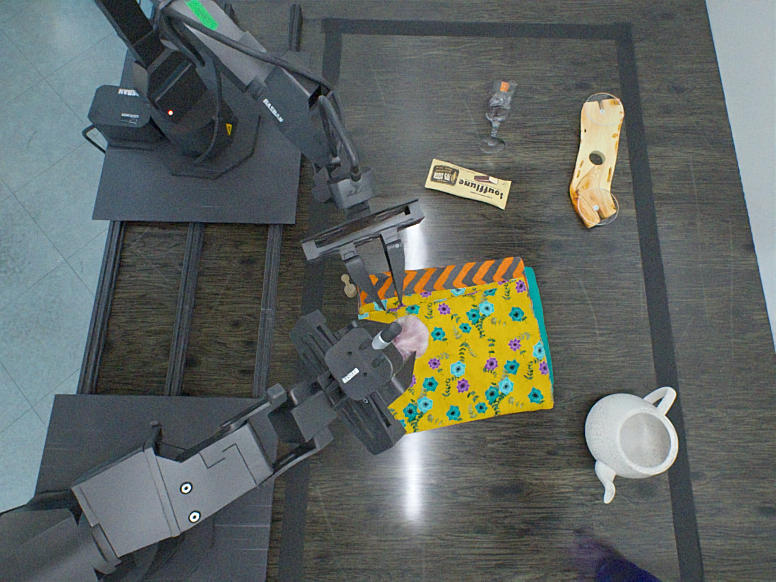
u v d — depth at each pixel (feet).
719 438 2.181
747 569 2.035
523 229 2.462
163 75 1.980
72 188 5.362
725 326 2.324
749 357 2.283
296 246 2.434
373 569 2.033
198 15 1.296
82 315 4.962
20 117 5.614
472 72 2.726
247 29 2.807
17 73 5.783
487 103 2.670
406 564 2.038
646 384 2.247
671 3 2.864
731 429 2.192
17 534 1.831
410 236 2.450
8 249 5.161
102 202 2.406
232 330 2.315
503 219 2.477
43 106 5.656
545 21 2.826
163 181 2.439
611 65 2.741
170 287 2.374
